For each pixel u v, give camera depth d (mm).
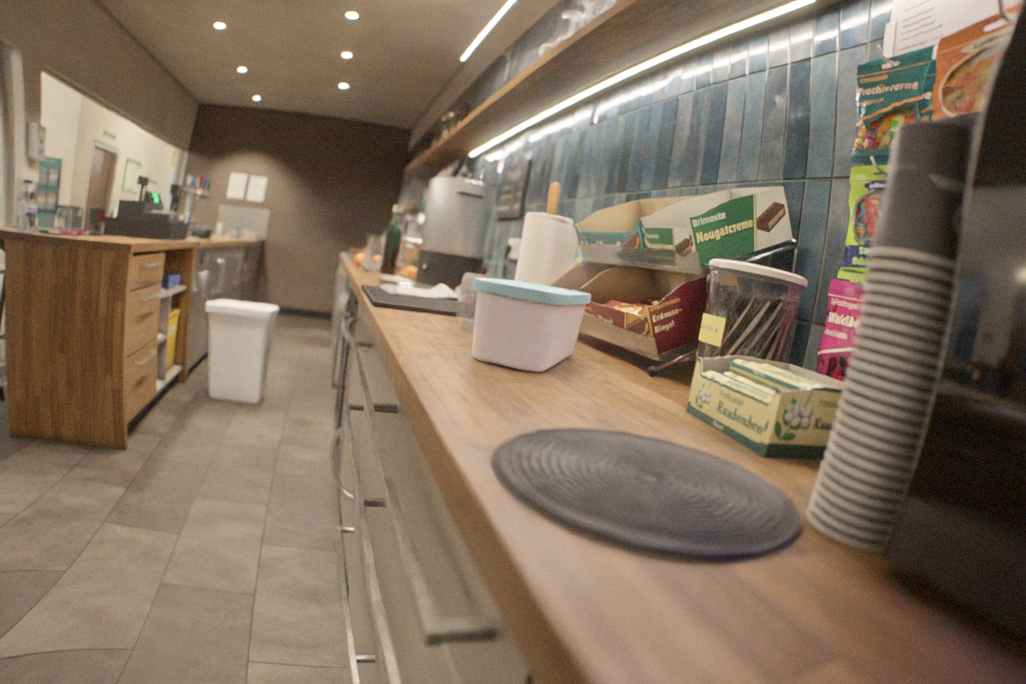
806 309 843
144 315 2155
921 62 521
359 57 3967
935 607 205
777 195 830
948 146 242
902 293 261
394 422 718
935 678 155
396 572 618
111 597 1121
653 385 730
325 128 6263
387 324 871
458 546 381
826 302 802
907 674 156
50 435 1840
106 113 5710
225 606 1267
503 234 2459
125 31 3221
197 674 982
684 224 946
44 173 5053
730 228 810
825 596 217
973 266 206
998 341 192
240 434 2534
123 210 2316
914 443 259
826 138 798
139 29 3207
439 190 1892
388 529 697
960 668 162
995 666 166
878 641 177
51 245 1706
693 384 588
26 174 2469
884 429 270
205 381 3244
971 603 187
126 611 1093
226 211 6070
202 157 5801
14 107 2363
